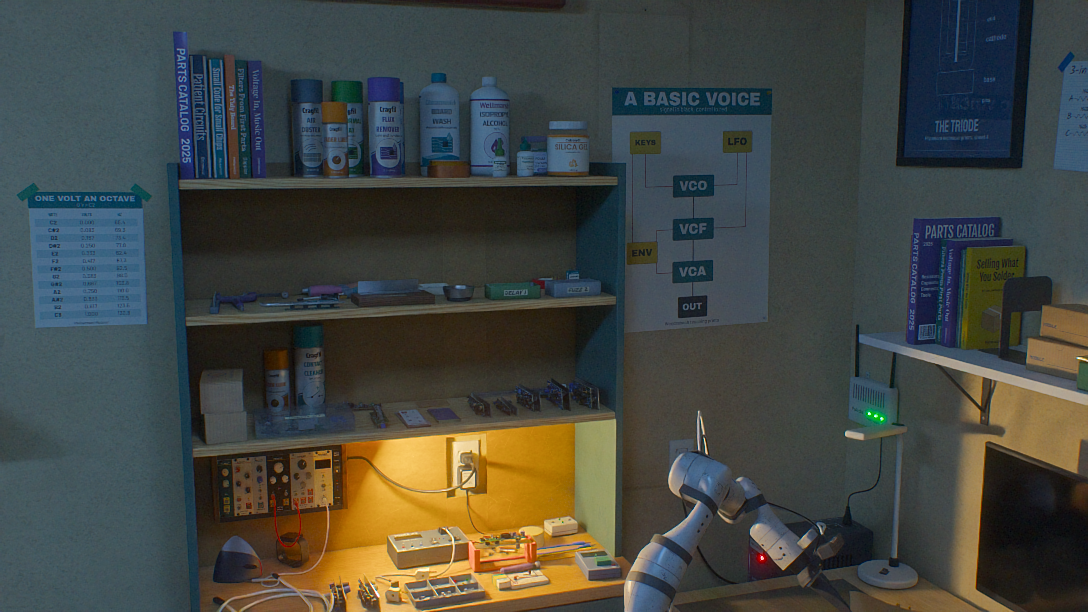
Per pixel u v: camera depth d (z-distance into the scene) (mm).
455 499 2486
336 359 2342
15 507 2182
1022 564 2042
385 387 2389
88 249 2157
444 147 2229
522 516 2551
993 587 2123
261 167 2070
